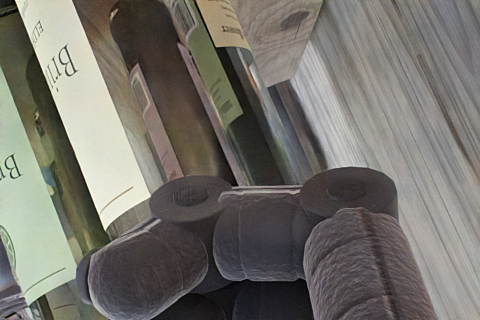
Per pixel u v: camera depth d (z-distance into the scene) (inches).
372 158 28.79
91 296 6.76
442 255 25.96
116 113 12.19
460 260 24.74
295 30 26.65
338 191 6.87
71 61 12.52
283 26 25.91
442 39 20.64
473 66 19.66
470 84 20.13
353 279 6.03
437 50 21.12
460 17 19.39
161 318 7.19
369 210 6.66
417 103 23.49
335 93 30.07
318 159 35.30
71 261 15.54
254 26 24.98
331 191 6.88
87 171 12.73
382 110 26.23
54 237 15.65
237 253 6.92
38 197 15.78
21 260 16.05
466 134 21.32
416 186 25.88
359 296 5.88
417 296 5.92
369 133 28.14
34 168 15.84
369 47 25.33
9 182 16.01
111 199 12.36
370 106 27.11
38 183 15.80
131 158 12.09
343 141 31.15
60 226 15.64
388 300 5.80
